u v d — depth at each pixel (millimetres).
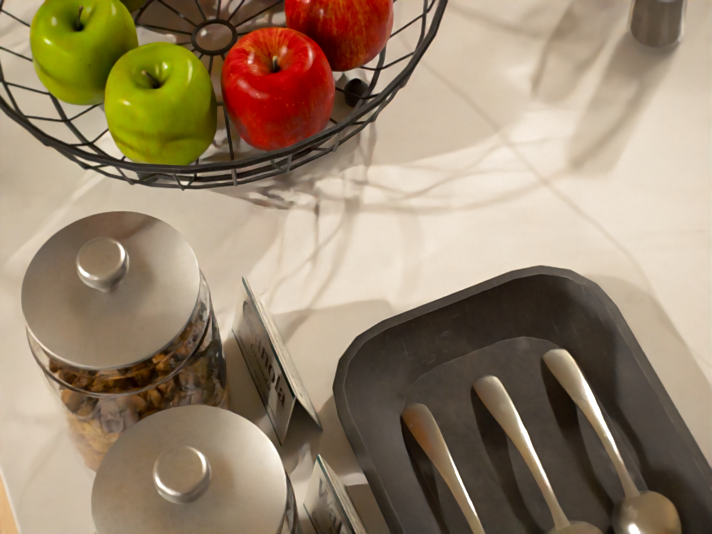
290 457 933
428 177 1042
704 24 1106
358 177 1045
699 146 1046
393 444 925
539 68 1090
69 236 834
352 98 1065
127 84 983
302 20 1025
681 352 959
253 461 754
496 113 1069
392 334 955
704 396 942
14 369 975
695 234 1007
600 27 1108
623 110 1066
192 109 983
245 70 984
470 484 913
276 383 921
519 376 951
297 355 971
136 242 826
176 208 1038
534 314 969
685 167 1037
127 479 751
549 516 899
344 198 1036
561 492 907
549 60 1093
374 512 910
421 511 899
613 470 913
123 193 1047
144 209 1039
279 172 982
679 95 1071
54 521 916
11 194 1051
